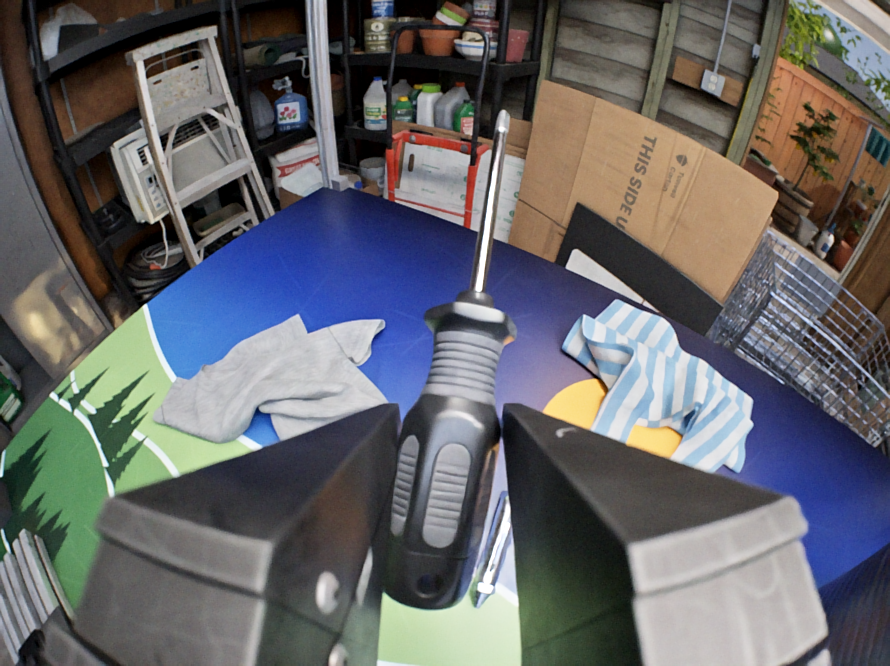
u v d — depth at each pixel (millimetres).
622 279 1086
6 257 709
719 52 960
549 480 58
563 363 477
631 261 1039
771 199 615
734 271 779
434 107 1556
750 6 753
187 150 1120
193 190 1101
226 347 470
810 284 1026
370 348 465
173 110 952
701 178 761
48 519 245
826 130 1884
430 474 99
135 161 943
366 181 1841
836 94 1730
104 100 1058
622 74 1391
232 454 367
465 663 240
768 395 441
